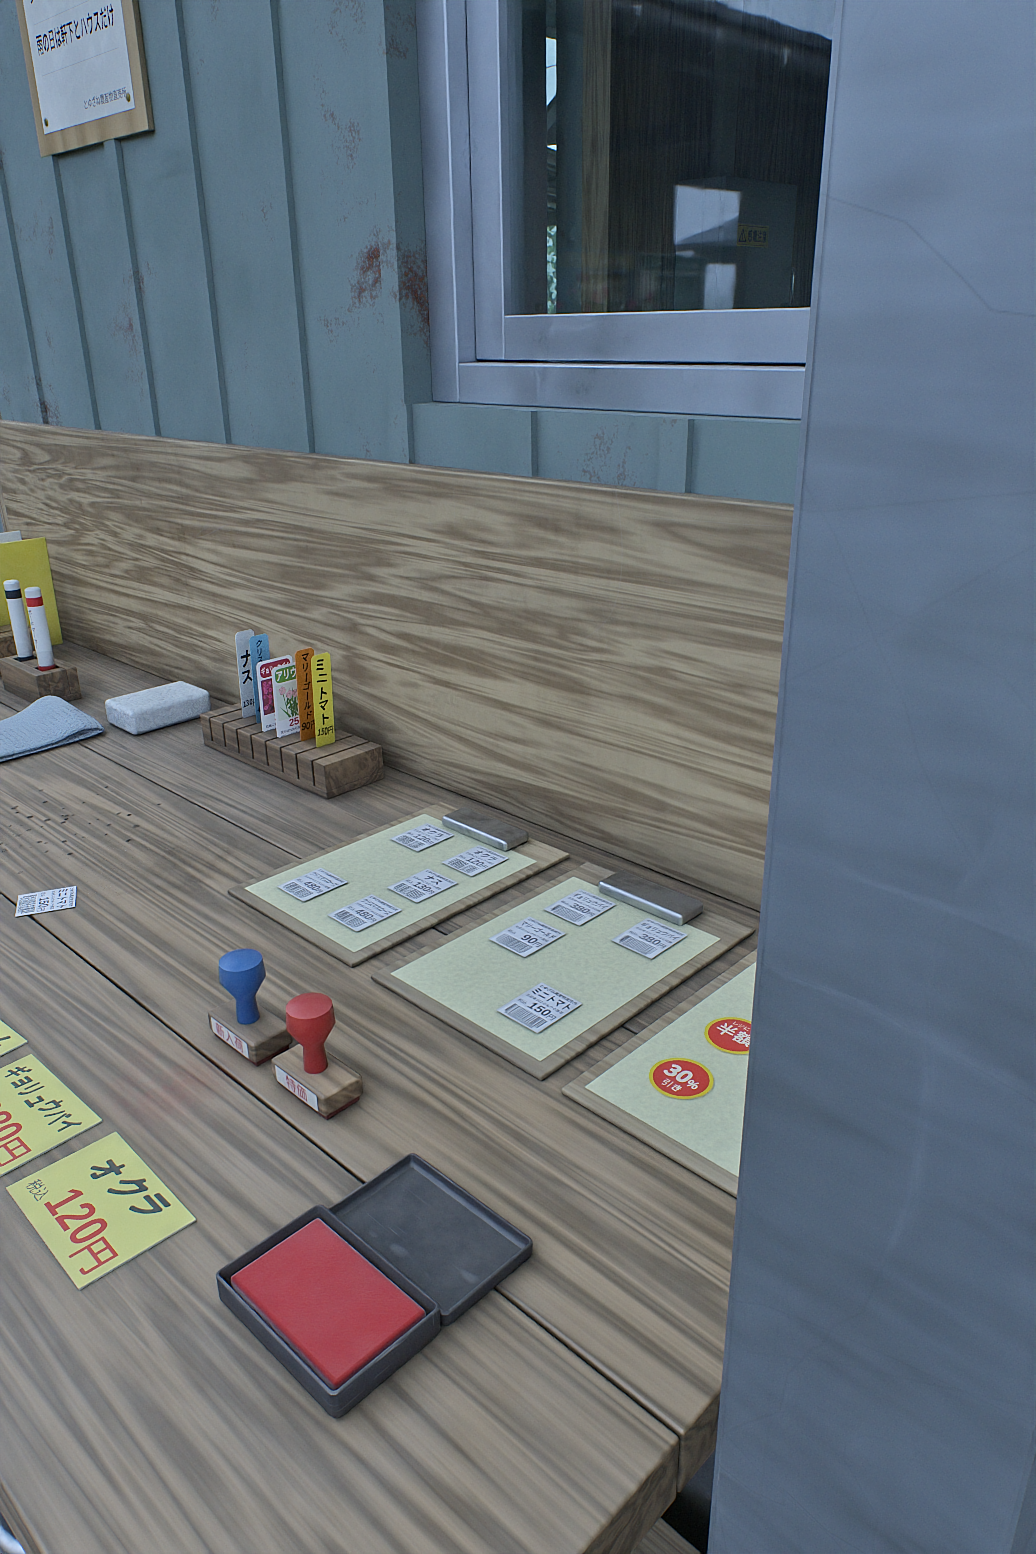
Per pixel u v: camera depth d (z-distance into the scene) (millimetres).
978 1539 97
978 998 81
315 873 870
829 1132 95
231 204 1039
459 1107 615
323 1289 483
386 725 1075
